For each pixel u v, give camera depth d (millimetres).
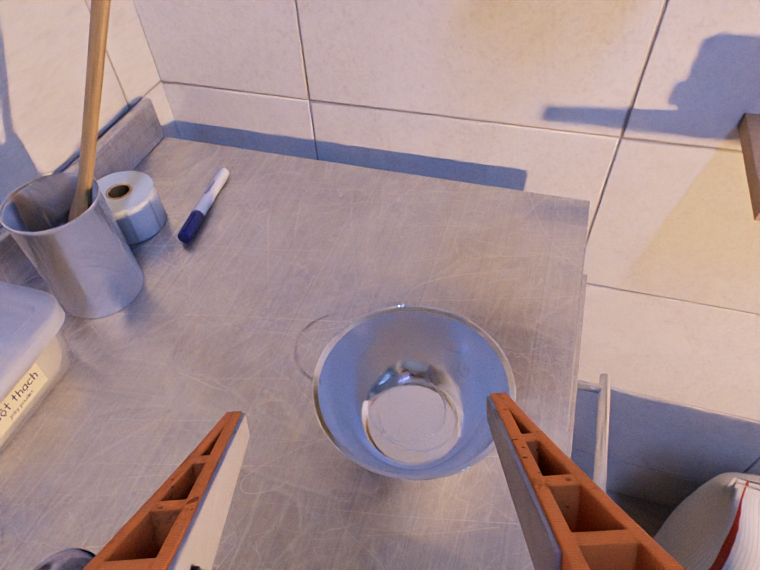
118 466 486
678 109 632
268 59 748
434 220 672
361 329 495
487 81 676
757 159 559
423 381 519
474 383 492
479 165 765
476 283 602
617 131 672
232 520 449
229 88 802
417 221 673
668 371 946
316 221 683
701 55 586
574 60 628
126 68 761
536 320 565
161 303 608
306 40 711
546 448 115
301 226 678
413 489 458
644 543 87
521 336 553
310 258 641
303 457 481
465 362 498
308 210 698
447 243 645
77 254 534
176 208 714
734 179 671
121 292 592
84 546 443
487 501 448
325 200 709
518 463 111
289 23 701
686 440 1070
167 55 794
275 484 467
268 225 683
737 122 623
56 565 407
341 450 412
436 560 422
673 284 811
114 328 588
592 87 644
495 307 579
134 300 613
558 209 673
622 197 734
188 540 98
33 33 619
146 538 105
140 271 625
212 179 730
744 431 999
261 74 768
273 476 472
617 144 685
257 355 555
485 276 608
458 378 505
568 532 91
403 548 428
